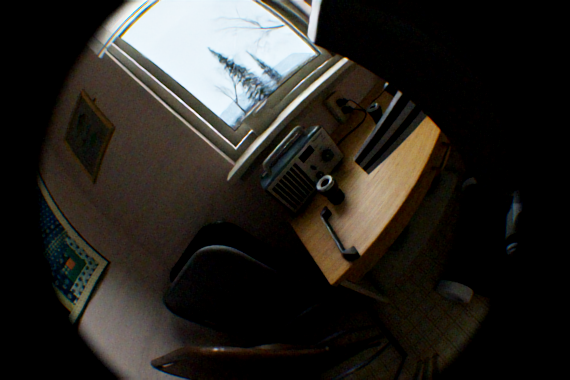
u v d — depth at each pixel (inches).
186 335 15.29
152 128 16.91
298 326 30.57
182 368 4.80
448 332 7.91
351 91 22.87
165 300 14.32
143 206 19.96
